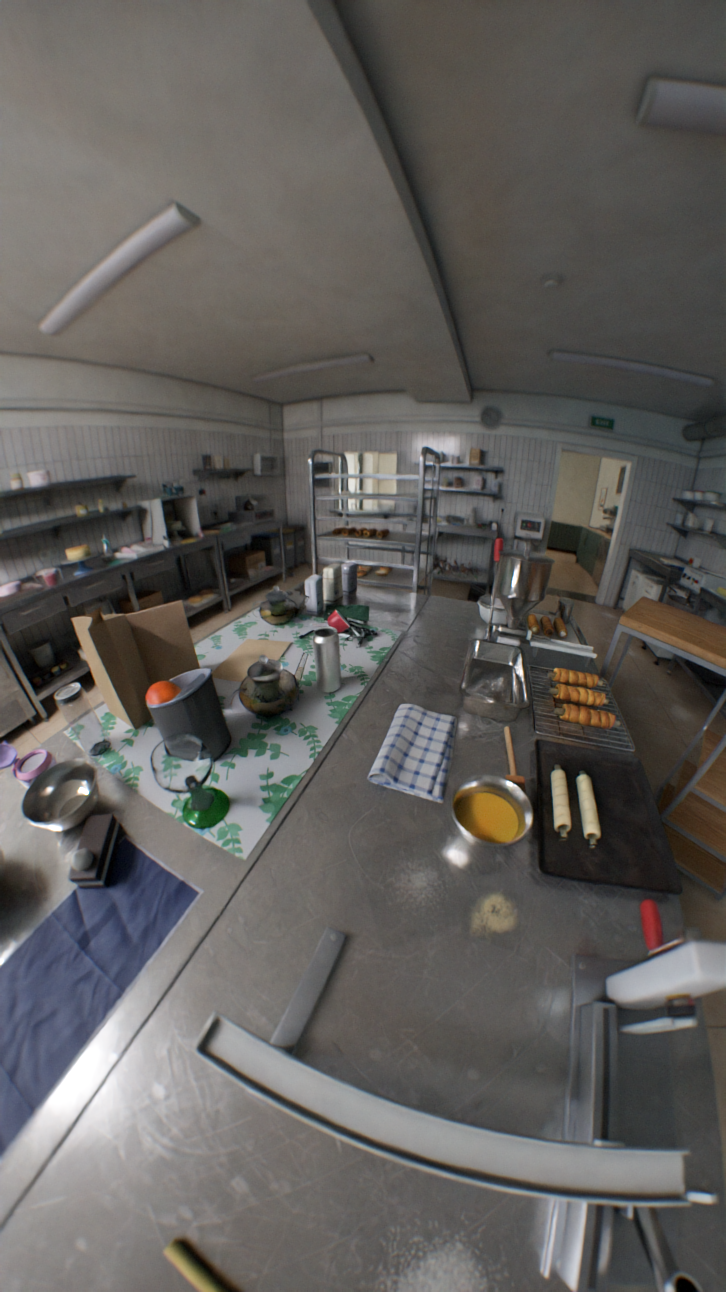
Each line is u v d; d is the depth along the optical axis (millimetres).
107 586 2081
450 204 728
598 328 1475
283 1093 136
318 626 1195
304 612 1319
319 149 418
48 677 1852
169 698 547
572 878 390
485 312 1603
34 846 372
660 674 2448
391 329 1734
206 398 3044
